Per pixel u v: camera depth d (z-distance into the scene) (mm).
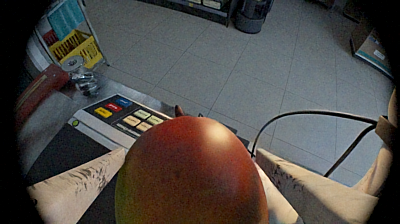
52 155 257
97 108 342
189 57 1888
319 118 1586
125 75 1685
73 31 1471
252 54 2000
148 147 88
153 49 1919
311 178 60
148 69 1749
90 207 225
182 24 2228
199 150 84
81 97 454
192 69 1793
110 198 235
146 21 2222
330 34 2482
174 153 82
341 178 1285
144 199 71
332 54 2183
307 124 1539
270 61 1960
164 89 1628
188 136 91
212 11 2160
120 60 1794
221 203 70
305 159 1356
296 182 60
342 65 2077
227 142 96
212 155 83
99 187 65
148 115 368
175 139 90
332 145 1441
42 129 364
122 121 332
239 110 1563
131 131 316
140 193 73
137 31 2089
